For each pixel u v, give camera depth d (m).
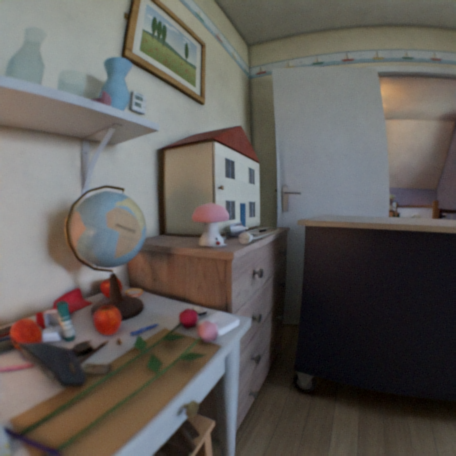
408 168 3.687
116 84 0.535
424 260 0.626
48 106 0.361
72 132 0.537
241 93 1.683
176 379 0.318
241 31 1.580
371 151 1.387
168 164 0.891
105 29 0.582
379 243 0.720
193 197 0.850
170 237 0.868
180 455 0.374
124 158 0.763
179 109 1.018
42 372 0.266
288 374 1.113
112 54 0.638
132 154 0.795
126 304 0.553
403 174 3.836
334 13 1.229
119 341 0.408
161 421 0.241
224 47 1.387
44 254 0.520
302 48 1.579
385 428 0.632
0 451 0.112
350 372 0.798
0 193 0.402
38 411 0.199
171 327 0.492
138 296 0.671
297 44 1.591
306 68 1.429
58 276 0.557
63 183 0.564
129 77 0.728
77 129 0.522
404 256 0.669
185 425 0.477
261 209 1.933
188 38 0.996
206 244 0.640
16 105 0.316
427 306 0.620
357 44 1.362
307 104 1.468
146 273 0.746
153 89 0.849
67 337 0.387
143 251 0.741
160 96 0.893
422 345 0.626
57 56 0.465
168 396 0.279
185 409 0.321
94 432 0.194
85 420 0.210
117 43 0.644
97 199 0.473
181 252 0.648
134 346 0.405
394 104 2.605
